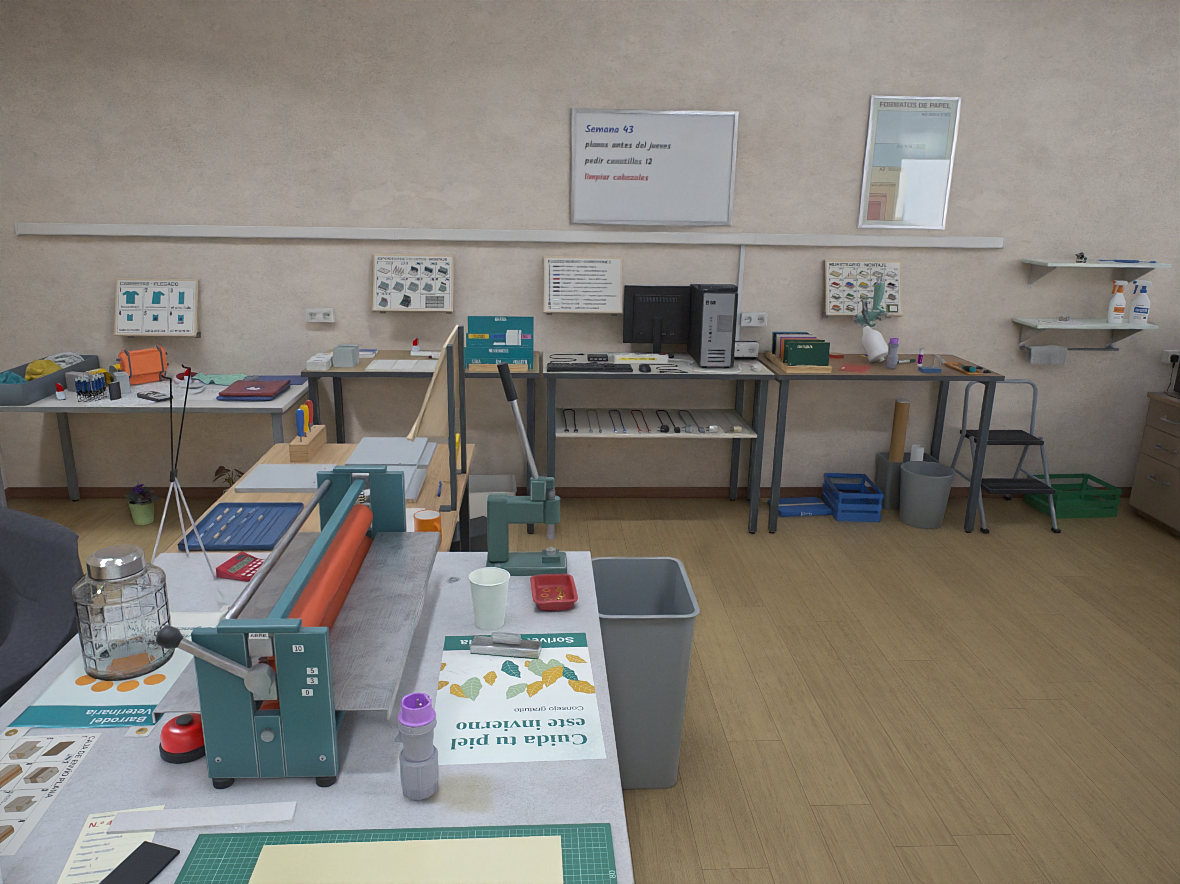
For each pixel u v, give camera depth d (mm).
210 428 4972
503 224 4729
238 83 4467
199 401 4285
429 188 4658
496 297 4838
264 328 4826
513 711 1548
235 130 4530
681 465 5170
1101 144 4759
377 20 4415
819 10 4500
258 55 4435
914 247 4870
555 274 4771
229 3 4361
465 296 4829
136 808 1293
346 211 4671
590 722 1520
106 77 4430
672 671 2550
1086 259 4889
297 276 4755
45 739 1448
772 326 4959
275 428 4248
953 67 4610
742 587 4058
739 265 4837
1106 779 2766
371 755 1423
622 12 4458
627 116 4592
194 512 4859
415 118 4555
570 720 1525
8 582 2012
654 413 4916
